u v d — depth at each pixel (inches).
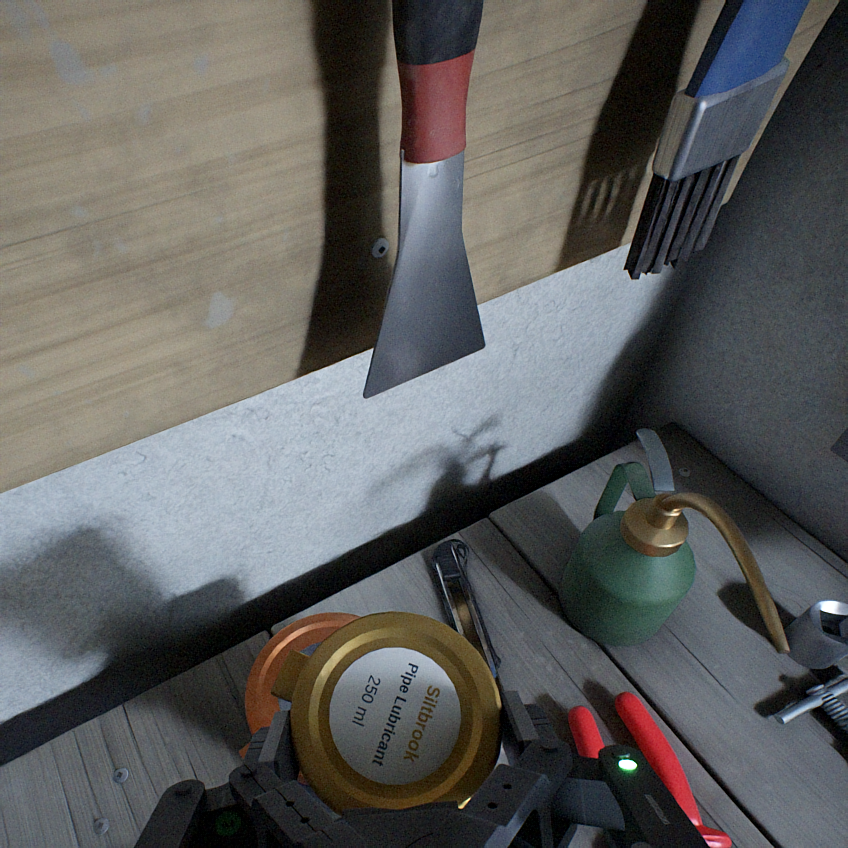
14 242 9.59
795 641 18.96
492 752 8.59
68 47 8.41
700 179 13.36
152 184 9.96
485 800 6.54
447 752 8.71
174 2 8.62
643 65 13.12
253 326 12.70
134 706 18.95
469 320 12.90
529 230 14.68
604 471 23.59
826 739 18.03
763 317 20.33
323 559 23.15
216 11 8.89
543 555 21.58
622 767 7.18
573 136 13.43
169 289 11.29
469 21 8.74
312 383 16.60
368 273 13.21
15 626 17.54
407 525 24.50
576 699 18.75
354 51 10.10
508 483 26.24
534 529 22.19
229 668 19.54
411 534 25.18
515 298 18.30
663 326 23.53
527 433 24.10
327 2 9.48
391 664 9.38
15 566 16.00
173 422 13.39
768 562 21.23
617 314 21.48
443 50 8.81
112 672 21.46
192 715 18.74
